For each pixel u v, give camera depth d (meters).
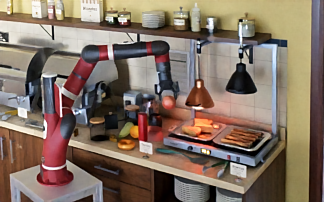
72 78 3.102
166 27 3.465
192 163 2.891
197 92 3.105
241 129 3.143
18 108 3.695
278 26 3.091
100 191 2.900
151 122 3.334
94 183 2.885
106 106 3.890
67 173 2.959
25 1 4.371
